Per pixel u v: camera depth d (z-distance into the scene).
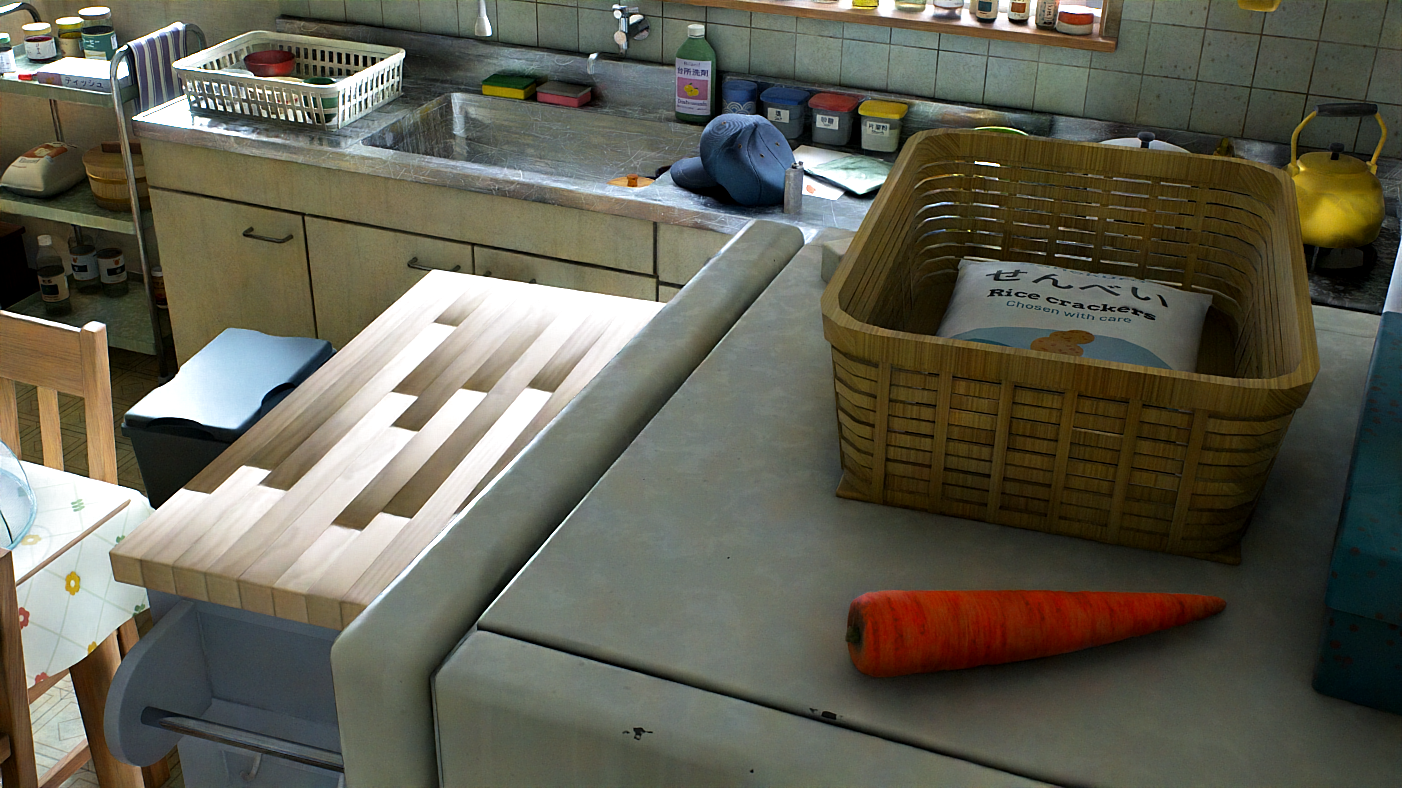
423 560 0.696
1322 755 0.587
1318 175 2.514
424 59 3.451
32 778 1.881
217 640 1.635
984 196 0.945
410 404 1.891
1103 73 2.918
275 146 3.056
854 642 0.617
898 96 3.077
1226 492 0.680
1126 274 0.936
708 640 0.645
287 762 1.686
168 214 3.269
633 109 3.279
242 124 3.156
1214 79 2.845
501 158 3.396
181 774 2.583
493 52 3.375
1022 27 2.938
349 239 3.111
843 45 3.089
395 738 0.650
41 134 4.044
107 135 3.957
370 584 1.555
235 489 1.711
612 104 3.307
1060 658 0.638
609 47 3.290
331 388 1.924
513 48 3.353
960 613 0.613
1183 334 0.815
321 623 1.552
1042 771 0.579
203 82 3.167
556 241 2.923
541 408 1.886
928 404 0.764
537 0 3.306
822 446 0.791
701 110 3.183
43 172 3.703
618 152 3.281
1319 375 0.869
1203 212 0.910
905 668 0.609
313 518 1.661
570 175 3.347
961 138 0.933
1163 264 0.928
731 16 3.153
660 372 0.864
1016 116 2.993
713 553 0.703
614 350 2.028
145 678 1.546
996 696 0.616
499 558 0.702
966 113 3.029
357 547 1.613
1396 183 2.797
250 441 1.805
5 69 3.593
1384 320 0.761
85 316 3.894
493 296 2.173
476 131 3.394
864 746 0.588
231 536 1.628
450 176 2.928
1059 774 0.577
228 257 3.258
